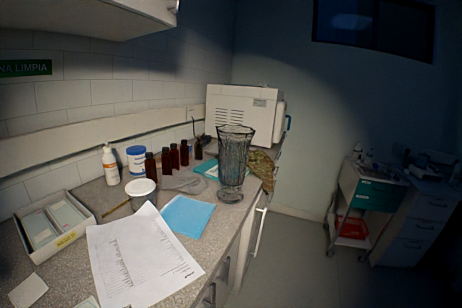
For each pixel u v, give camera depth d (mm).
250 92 1062
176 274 292
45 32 297
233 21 1439
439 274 744
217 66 1349
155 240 369
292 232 1540
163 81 850
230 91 1110
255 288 984
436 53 845
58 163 430
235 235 440
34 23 232
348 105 1305
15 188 292
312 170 1582
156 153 907
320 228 1583
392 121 1174
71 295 183
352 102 1285
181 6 811
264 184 713
